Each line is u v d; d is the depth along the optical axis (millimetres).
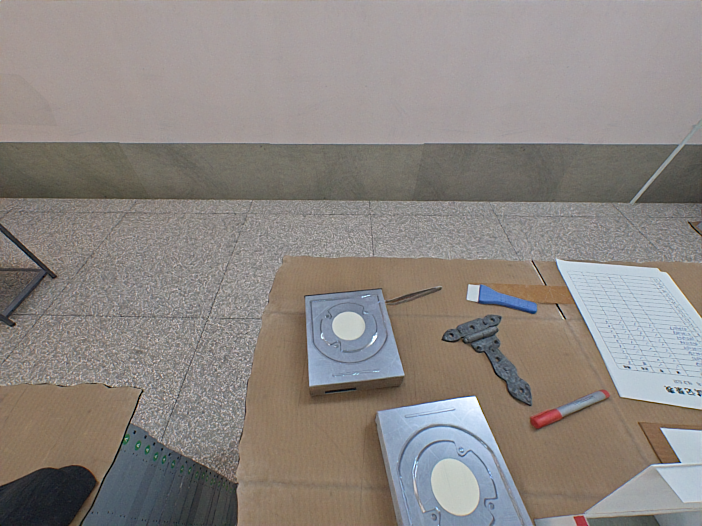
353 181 2374
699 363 492
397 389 471
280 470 402
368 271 643
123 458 485
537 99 1905
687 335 527
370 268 649
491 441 386
